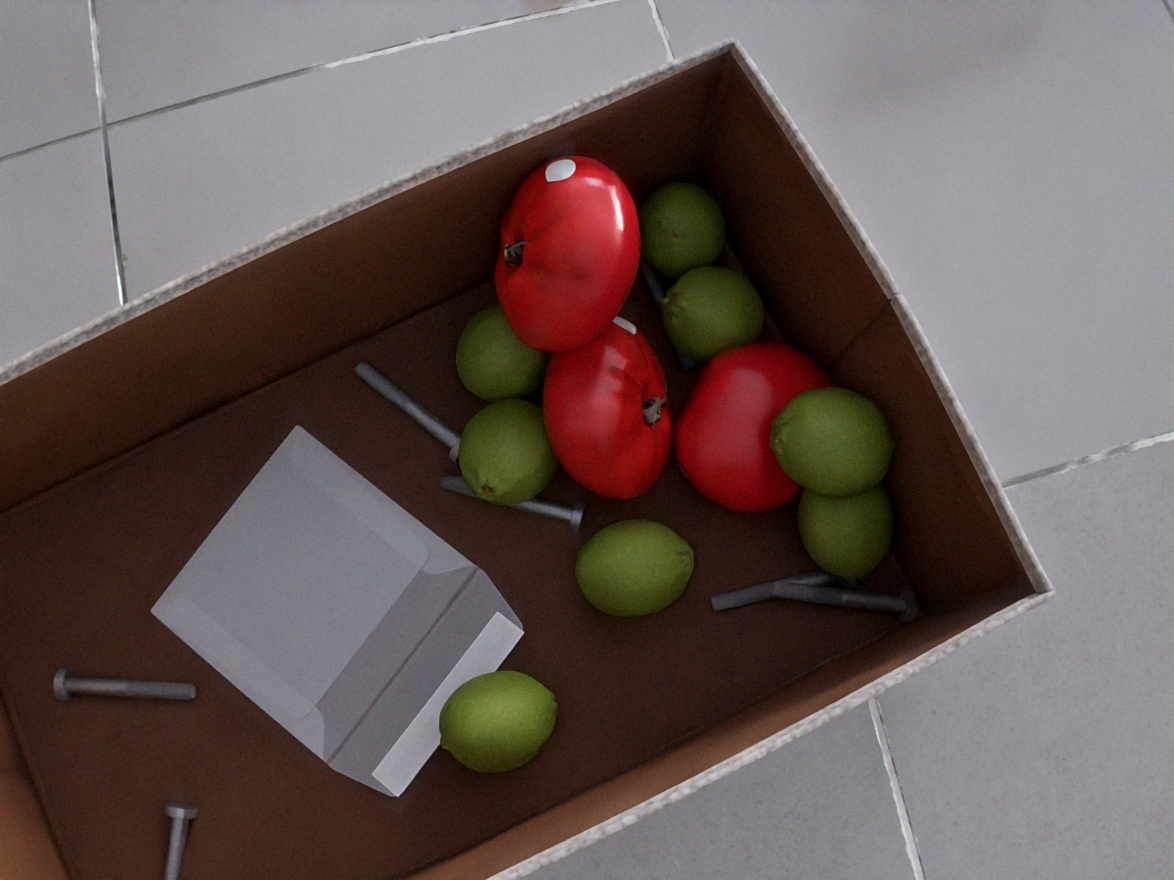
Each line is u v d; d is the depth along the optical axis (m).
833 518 0.602
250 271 0.529
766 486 0.617
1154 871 0.627
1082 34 0.758
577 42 0.745
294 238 0.518
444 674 0.644
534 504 0.657
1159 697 0.651
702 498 0.671
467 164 0.534
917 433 0.553
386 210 0.539
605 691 0.644
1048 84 0.747
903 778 0.639
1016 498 0.678
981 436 0.687
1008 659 0.655
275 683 0.641
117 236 0.707
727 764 0.464
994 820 0.633
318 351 0.670
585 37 0.746
